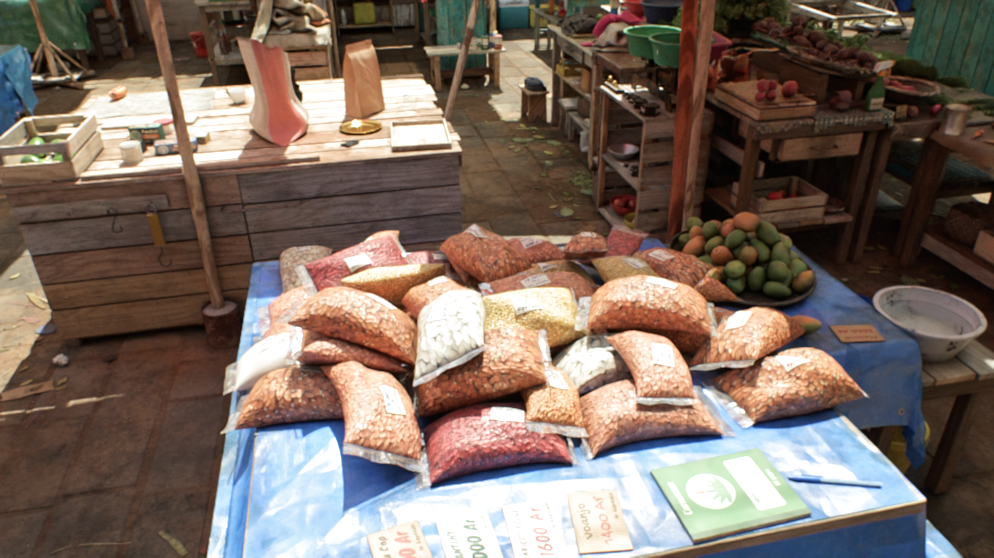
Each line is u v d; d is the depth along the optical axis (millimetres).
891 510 1140
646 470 1212
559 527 1105
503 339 1306
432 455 1210
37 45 7351
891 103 3567
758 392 1316
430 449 1225
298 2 5366
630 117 4192
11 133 2946
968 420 2256
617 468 1217
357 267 1773
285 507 1150
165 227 3037
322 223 3185
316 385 1326
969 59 5271
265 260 3211
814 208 3558
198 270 3158
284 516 1134
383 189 3171
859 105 3422
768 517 1111
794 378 1313
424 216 3277
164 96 3983
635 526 1109
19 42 7292
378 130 3413
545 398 1257
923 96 3505
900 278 3666
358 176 3118
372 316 1341
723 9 4326
